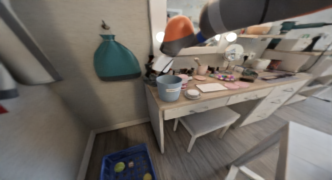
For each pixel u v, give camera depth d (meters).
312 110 1.408
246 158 0.611
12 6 0.422
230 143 0.971
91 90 0.757
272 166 0.804
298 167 0.268
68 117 0.741
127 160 0.825
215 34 0.368
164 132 1.074
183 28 0.428
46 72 0.434
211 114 0.775
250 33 0.741
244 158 0.620
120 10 0.534
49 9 0.457
